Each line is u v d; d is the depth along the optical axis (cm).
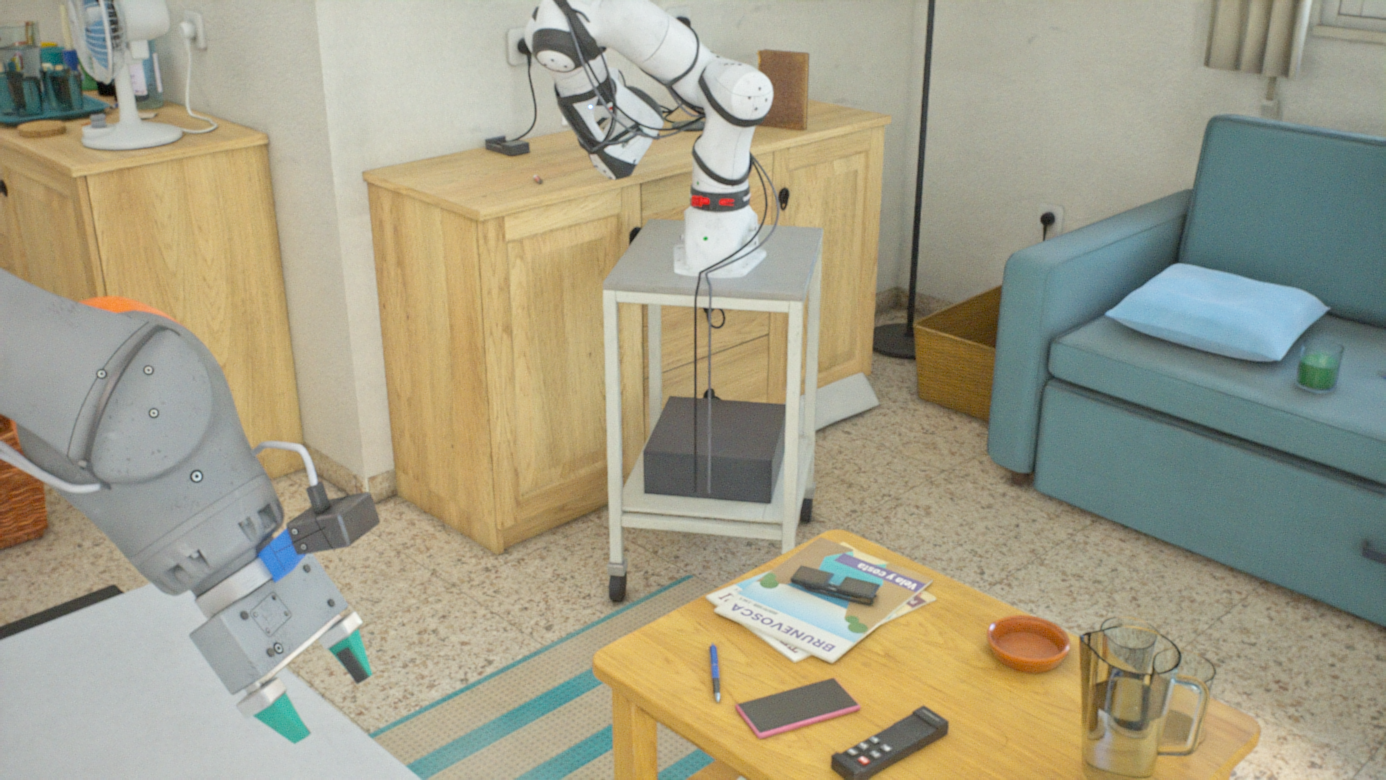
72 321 81.8
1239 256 330.9
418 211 288.3
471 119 315.0
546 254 286.8
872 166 355.9
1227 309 294.1
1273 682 261.3
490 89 316.3
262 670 87.0
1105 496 311.5
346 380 315.8
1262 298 300.2
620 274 263.5
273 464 336.9
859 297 369.2
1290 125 321.0
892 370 404.1
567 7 241.9
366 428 319.3
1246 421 280.2
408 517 320.3
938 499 329.6
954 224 429.3
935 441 359.4
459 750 241.2
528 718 249.8
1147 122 372.9
